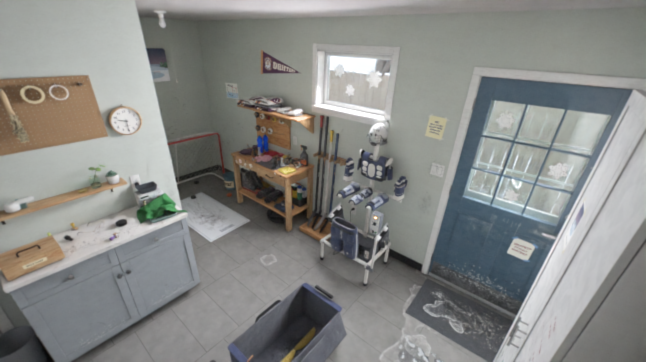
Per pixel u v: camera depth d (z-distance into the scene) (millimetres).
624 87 1684
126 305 2241
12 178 1820
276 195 3938
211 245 3385
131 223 2228
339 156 3313
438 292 2836
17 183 1845
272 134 3944
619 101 1723
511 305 2572
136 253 2170
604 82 1729
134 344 2275
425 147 2606
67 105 1895
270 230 3685
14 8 1609
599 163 1225
